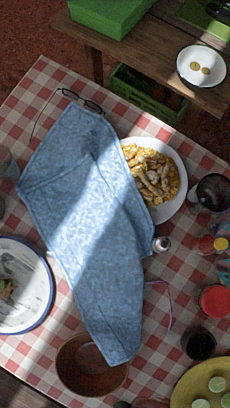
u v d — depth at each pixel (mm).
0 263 798
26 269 797
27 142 832
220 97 849
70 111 836
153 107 1353
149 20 873
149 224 785
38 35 1658
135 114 840
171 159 803
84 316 741
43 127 836
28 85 848
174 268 803
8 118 839
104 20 795
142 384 773
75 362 770
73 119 834
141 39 865
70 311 792
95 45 869
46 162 823
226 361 759
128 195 772
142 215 784
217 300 697
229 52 864
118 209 768
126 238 767
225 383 742
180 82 852
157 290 798
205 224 814
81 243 765
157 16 875
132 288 746
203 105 851
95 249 763
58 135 830
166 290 798
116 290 743
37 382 772
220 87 852
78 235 771
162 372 777
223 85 853
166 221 814
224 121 1612
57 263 803
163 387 772
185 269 803
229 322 790
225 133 1606
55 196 805
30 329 786
